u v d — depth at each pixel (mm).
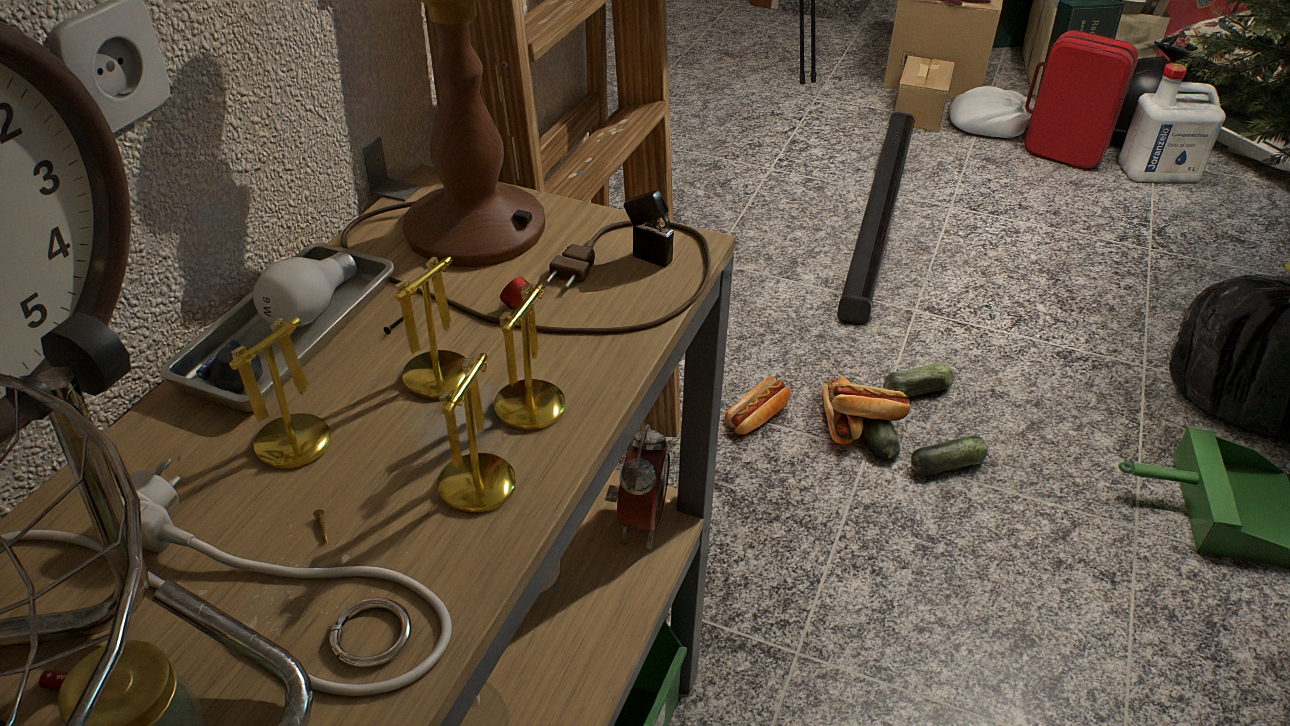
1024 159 2688
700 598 1338
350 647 629
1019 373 2016
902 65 2954
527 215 959
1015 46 3259
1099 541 1688
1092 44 2477
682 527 1204
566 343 861
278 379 722
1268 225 2454
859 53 3201
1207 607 1587
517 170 1112
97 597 655
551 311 895
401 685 605
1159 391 1980
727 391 1964
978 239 2387
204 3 775
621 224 998
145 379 820
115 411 799
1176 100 2528
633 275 939
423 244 949
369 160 1025
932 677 1486
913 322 2139
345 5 932
